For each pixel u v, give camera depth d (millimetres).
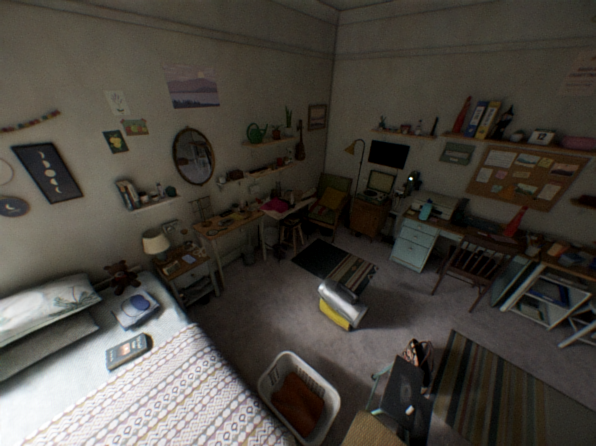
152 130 1666
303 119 2888
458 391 1679
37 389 1158
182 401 1112
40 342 1245
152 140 1691
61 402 1113
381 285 2571
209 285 2309
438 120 2428
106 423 1034
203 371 1223
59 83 1246
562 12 1662
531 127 2001
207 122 1956
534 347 1988
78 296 1379
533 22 1764
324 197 3314
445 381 1734
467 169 2438
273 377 1632
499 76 2001
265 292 2443
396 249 2816
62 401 1117
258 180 2690
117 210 1690
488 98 2105
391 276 2699
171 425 1034
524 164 2118
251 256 2728
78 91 1311
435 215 2497
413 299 2410
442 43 2156
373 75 2665
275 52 2206
